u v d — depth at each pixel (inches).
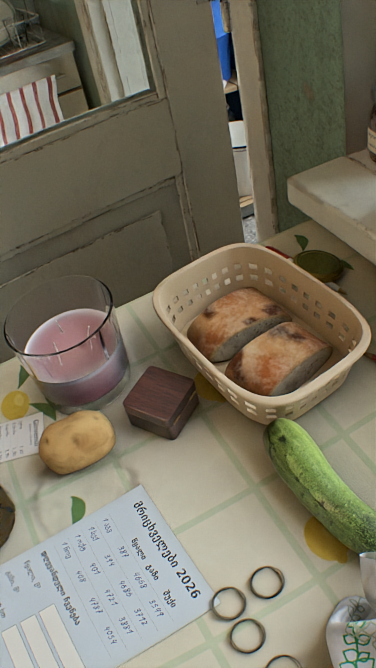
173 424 21.61
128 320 27.94
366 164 26.22
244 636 16.04
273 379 21.60
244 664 15.36
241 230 41.38
